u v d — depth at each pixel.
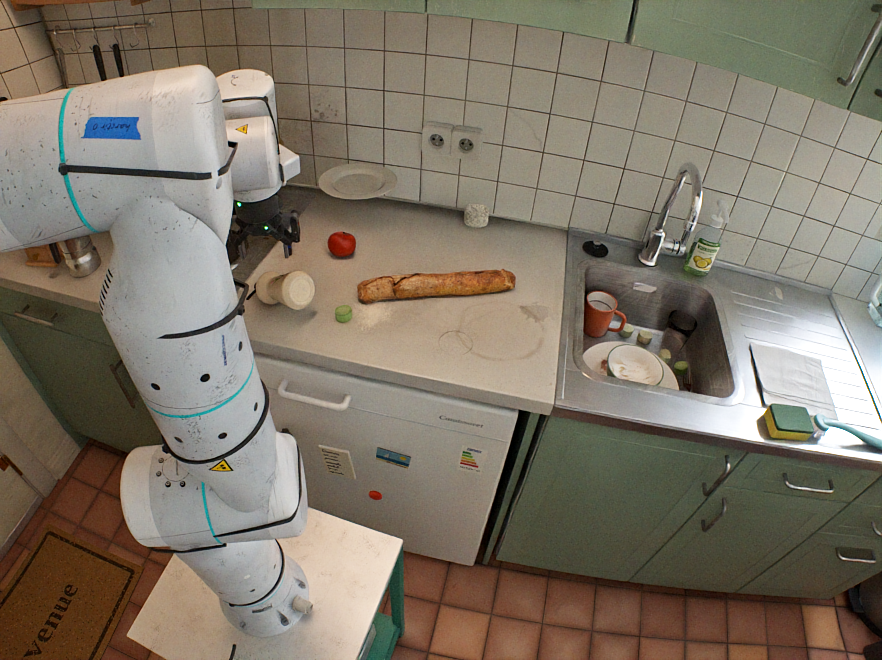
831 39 0.607
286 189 1.390
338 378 0.996
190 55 1.181
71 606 1.282
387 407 1.023
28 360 1.371
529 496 1.178
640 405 0.920
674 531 1.170
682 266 1.258
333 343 0.977
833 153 0.990
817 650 1.311
